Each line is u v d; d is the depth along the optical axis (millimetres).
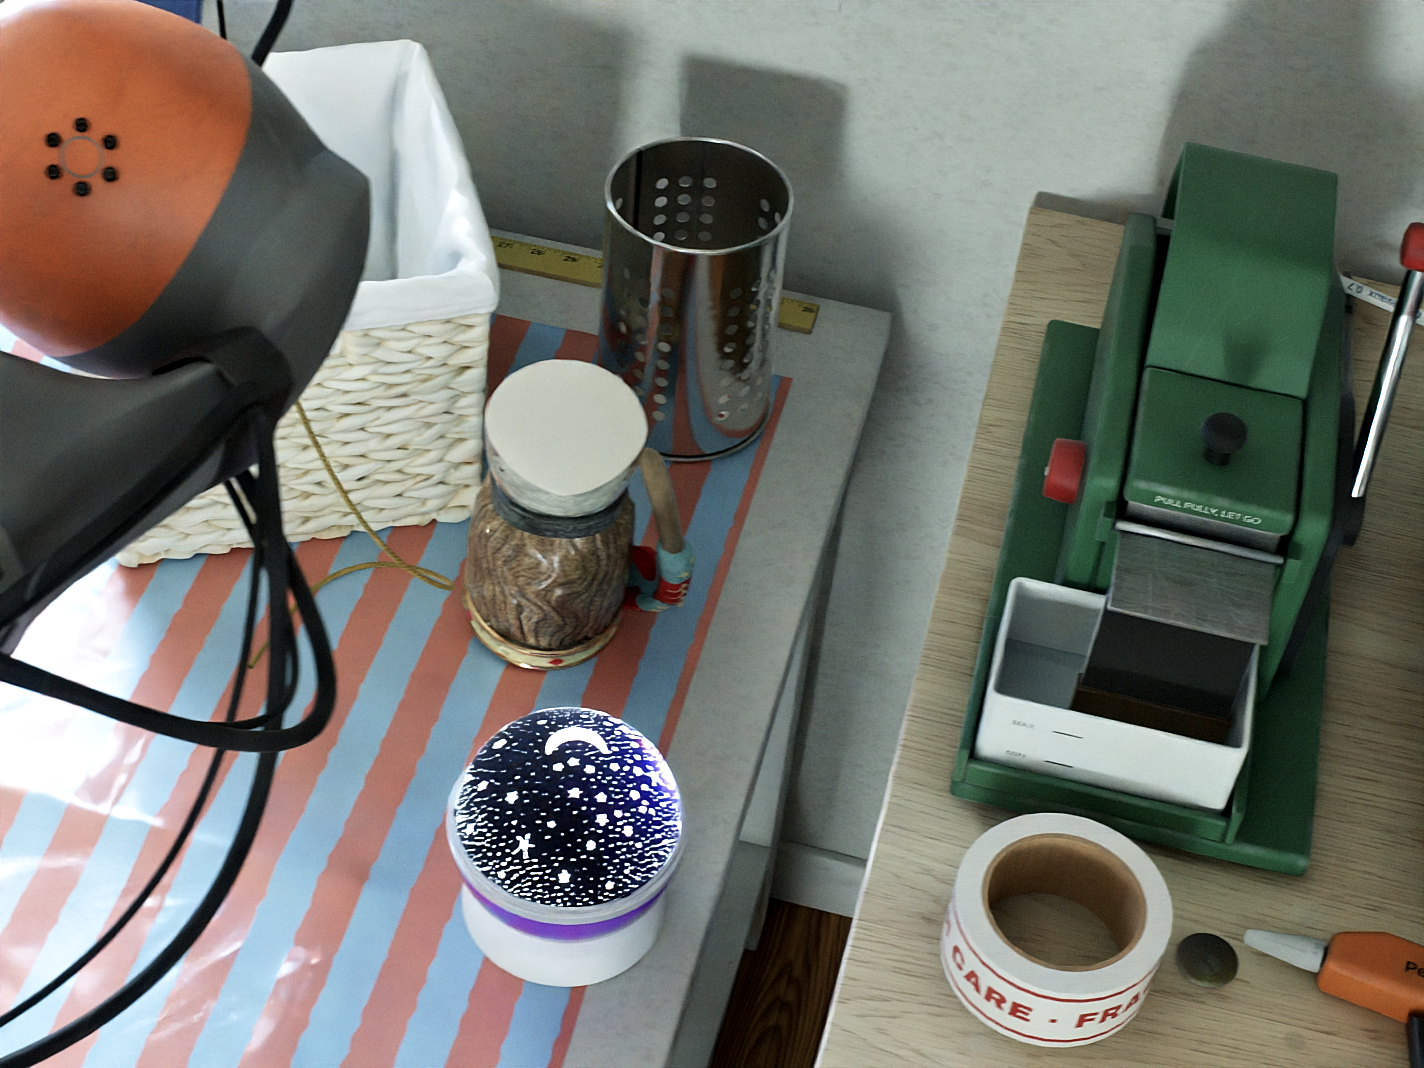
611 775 1196
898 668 1957
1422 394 1442
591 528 1336
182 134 773
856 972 1134
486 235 1381
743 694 1411
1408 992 1101
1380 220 1510
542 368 1335
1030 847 1137
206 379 757
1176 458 1154
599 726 1219
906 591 1889
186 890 1297
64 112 754
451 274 1356
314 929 1281
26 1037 1227
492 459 1316
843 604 1922
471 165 1705
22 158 753
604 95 1626
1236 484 1143
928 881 1173
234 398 753
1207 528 1153
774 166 1477
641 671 1420
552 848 1185
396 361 1380
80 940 1271
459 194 1403
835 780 2086
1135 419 1183
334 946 1275
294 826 1330
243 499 1440
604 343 1523
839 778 2083
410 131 1492
